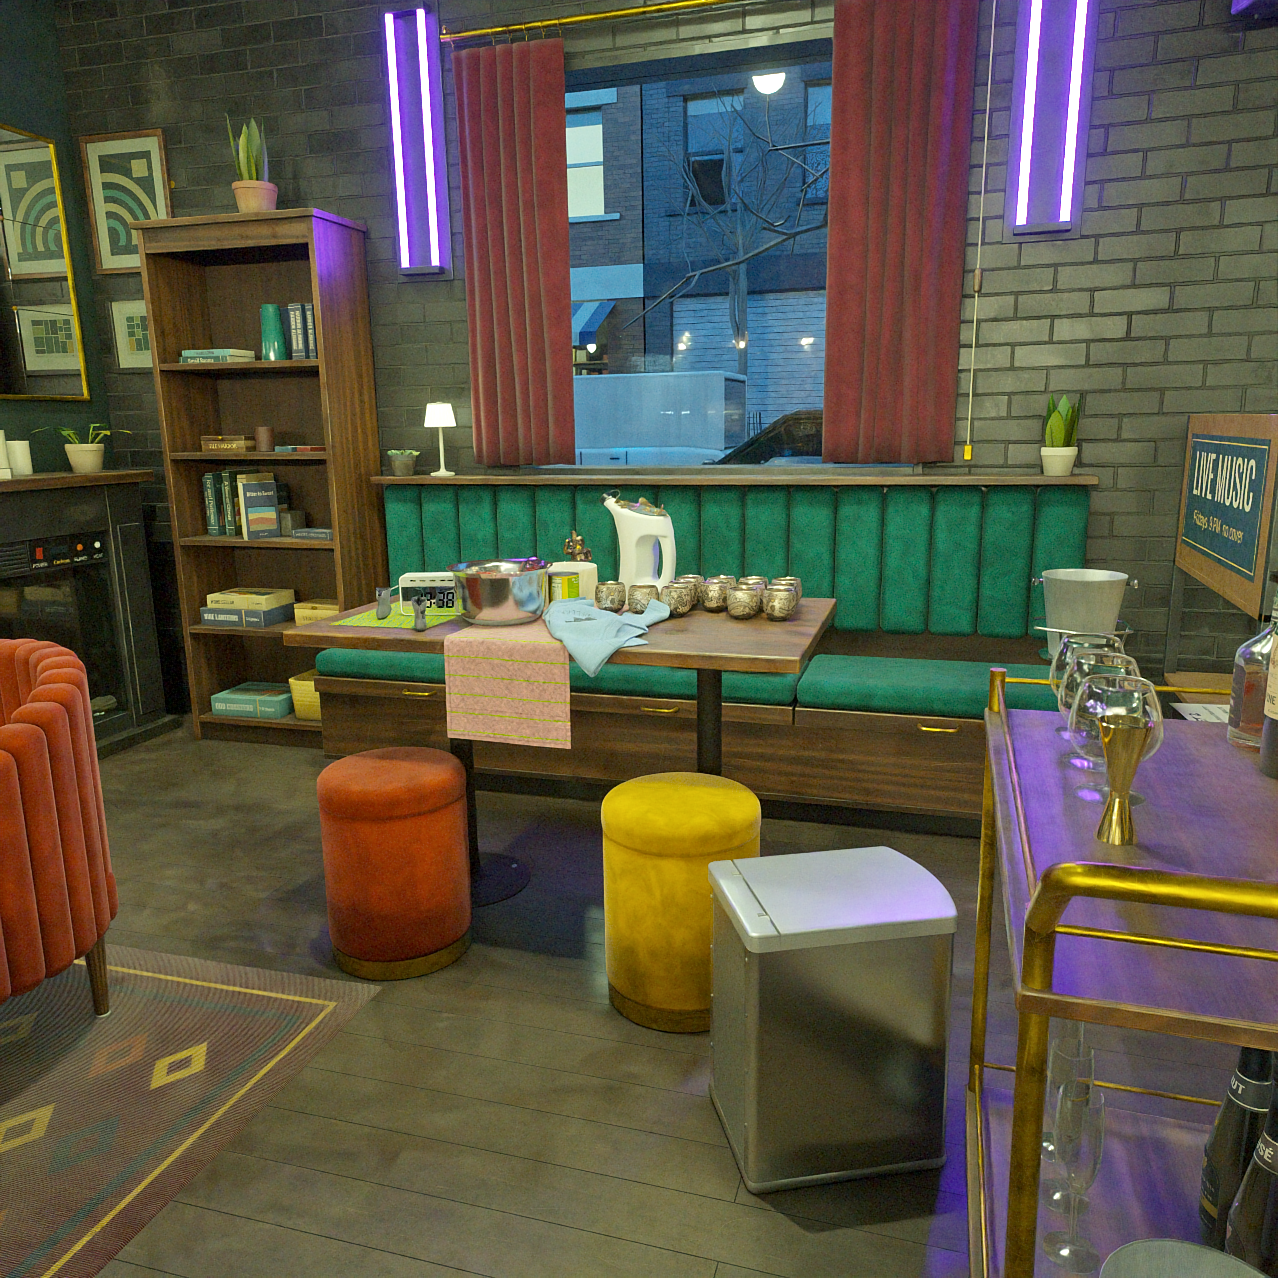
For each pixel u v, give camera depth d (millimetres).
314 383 3926
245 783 3560
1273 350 3008
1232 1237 1185
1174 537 3182
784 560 3453
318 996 2221
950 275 3141
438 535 3807
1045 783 1175
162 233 3640
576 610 2315
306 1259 1537
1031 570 3295
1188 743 1309
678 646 2141
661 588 2586
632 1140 1769
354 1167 1720
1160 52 2943
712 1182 1670
